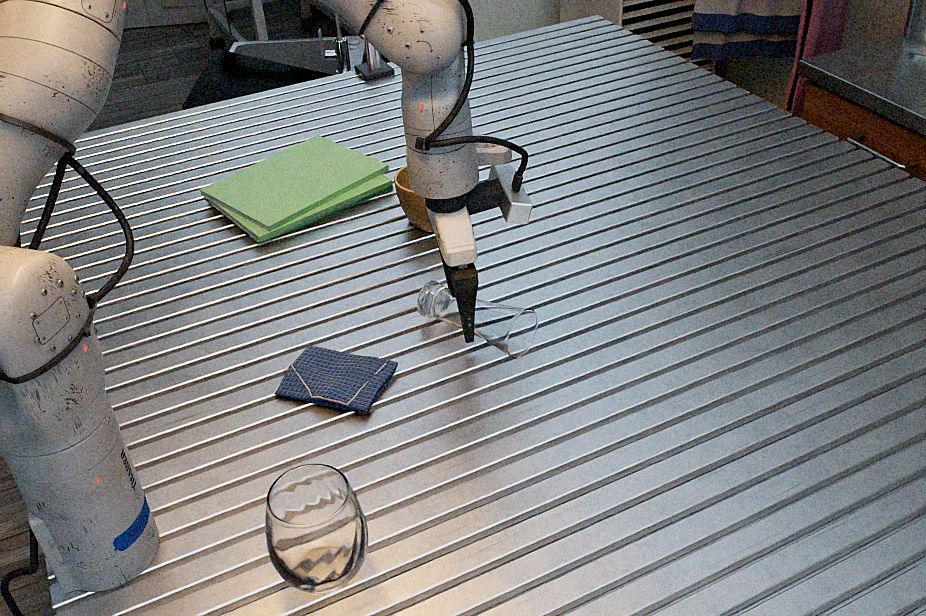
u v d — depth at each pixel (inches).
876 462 35.96
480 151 38.55
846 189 52.08
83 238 51.80
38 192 56.53
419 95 35.25
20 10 26.55
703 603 30.66
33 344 25.88
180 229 52.41
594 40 72.55
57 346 26.74
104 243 51.25
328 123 62.49
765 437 36.73
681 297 45.09
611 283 45.77
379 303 45.67
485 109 63.07
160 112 144.72
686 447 36.95
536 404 38.93
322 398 38.97
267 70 102.37
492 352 41.87
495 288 45.91
